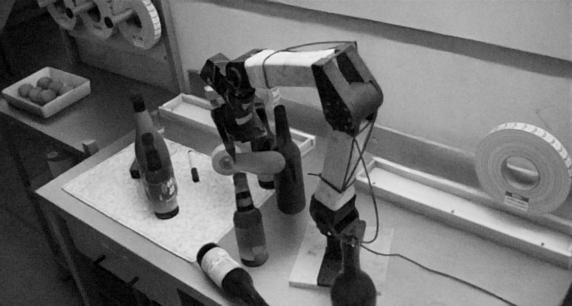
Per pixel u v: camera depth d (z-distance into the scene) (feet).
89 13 6.735
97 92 7.015
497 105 4.355
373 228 4.411
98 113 6.587
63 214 5.263
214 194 5.024
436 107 4.716
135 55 7.061
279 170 4.233
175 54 6.332
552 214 4.381
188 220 4.780
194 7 5.961
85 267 5.904
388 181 4.865
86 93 6.951
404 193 4.593
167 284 4.706
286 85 3.657
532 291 3.817
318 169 5.172
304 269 4.152
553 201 3.924
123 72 7.420
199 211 4.857
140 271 4.932
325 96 3.372
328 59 3.302
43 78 7.098
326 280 4.000
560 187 3.838
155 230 4.727
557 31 3.740
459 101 4.551
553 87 4.002
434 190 4.707
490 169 4.130
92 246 5.378
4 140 7.327
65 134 6.294
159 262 4.444
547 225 4.213
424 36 4.464
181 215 4.840
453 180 4.829
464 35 4.187
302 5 4.997
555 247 3.947
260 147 4.488
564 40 3.739
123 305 7.484
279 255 4.369
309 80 3.480
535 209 4.048
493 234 4.194
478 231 4.277
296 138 5.488
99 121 6.436
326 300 3.972
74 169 5.599
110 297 7.652
